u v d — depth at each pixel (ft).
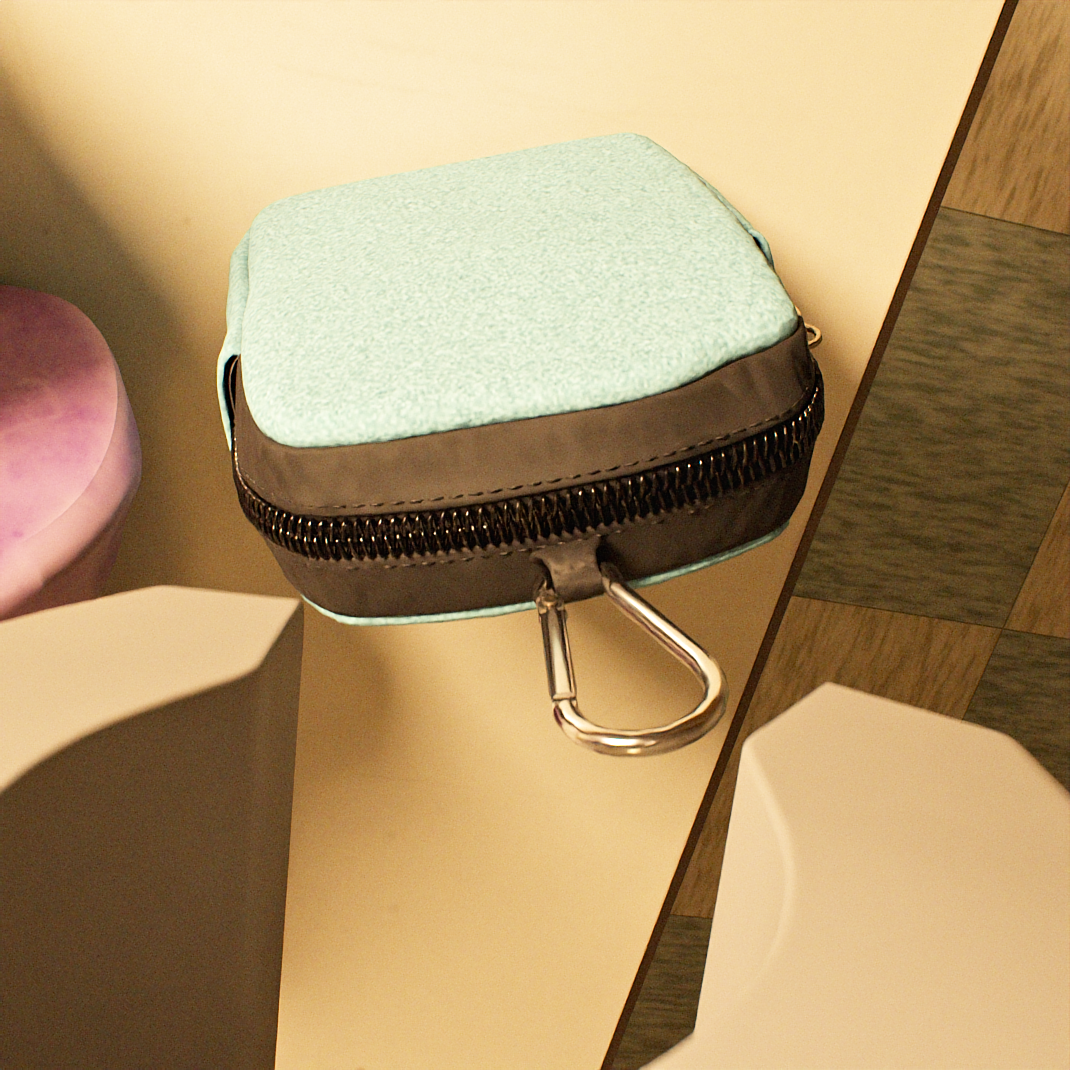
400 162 1.149
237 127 1.121
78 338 1.065
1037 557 4.405
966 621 4.463
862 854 0.315
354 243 1.012
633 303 0.906
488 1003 1.511
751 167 1.191
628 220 0.981
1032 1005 0.269
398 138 1.141
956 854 0.324
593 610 1.339
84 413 1.010
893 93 1.182
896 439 4.175
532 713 1.375
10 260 1.137
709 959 0.384
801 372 0.901
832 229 1.222
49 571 0.923
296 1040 1.495
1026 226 3.966
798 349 0.896
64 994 0.337
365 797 1.386
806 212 1.213
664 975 4.870
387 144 1.142
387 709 1.351
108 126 1.107
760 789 0.344
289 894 1.420
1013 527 4.350
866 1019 0.258
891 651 4.469
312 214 1.072
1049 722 4.667
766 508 0.911
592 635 1.349
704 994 0.386
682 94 1.159
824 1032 0.254
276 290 0.976
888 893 0.299
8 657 0.368
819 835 0.320
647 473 0.870
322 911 1.434
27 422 0.999
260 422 0.882
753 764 0.358
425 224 1.016
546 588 0.850
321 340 0.915
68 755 0.319
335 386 0.881
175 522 1.246
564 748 1.396
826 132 1.188
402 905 1.444
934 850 0.324
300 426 0.865
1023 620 4.492
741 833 0.359
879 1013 0.260
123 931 0.354
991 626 4.484
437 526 0.868
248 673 0.378
